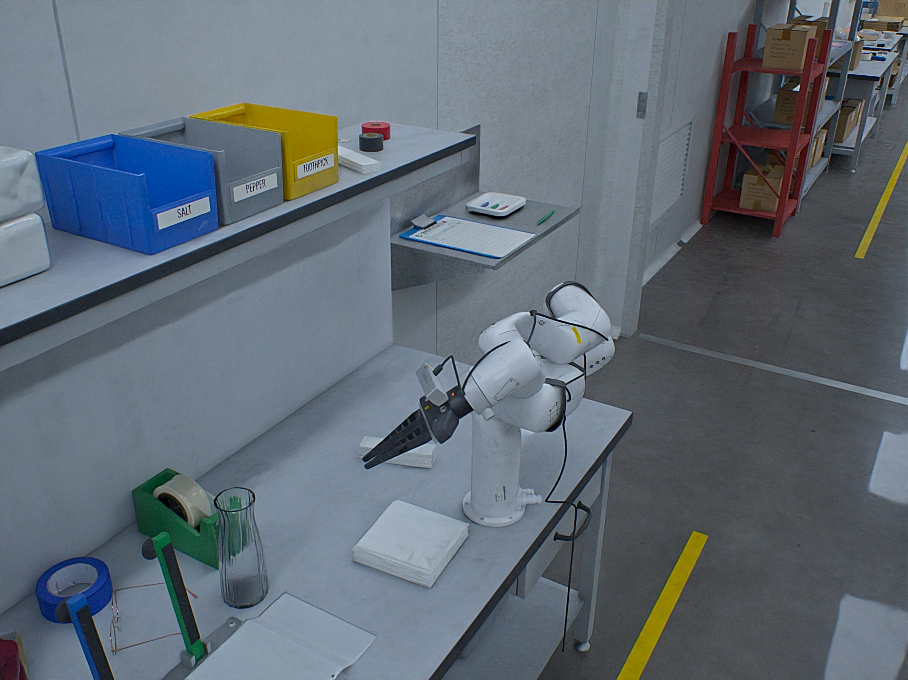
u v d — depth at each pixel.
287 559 1.583
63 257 1.274
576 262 3.807
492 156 2.861
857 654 2.366
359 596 1.500
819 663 2.336
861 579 2.634
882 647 2.390
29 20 1.361
